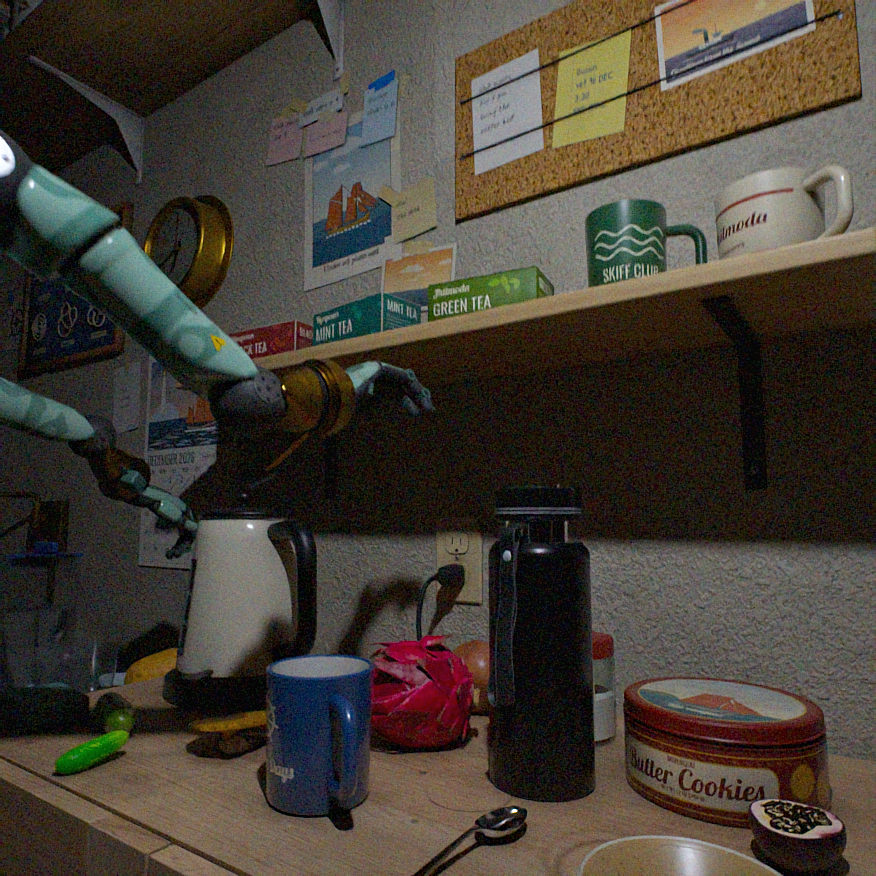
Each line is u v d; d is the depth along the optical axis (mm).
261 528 755
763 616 626
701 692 525
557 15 811
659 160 728
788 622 614
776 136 660
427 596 854
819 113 639
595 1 782
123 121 1354
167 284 435
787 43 653
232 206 1180
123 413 1326
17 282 1686
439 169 909
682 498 680
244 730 562
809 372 623
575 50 790
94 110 1363
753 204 534
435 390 877
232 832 425
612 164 749
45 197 383
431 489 866
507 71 846
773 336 628
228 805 465
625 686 695
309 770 447
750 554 638
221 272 1172
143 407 1287
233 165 1190
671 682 558
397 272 933
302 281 1052
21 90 1300
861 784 506
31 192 378
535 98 817
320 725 450
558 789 472
